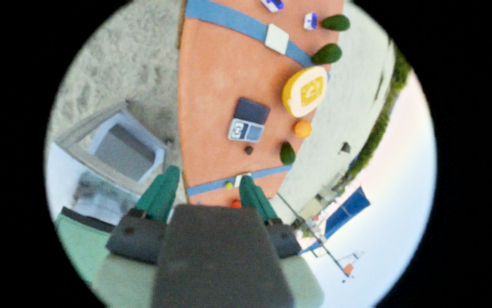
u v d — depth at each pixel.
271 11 0.149
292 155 0.415
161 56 0.411
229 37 0.172
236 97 0.273
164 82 0.506
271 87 0.299
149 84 0.469
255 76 0.257
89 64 0.199
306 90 0.274
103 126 0.352
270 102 0.331
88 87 0.264
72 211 0.107
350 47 0.843
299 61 0.272
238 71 0.231
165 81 0.506
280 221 0.076
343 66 1.024
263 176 0.564
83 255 0.078
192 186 0.374
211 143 0.320
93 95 0.308
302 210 6.813
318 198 5.803
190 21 0.120
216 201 0.504
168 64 0.456
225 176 0.434
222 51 0.188
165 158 0.577
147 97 0.504
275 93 0.318
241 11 0.138
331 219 7.660
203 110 0.253
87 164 0.146
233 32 0.168
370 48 0.991
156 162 0.623
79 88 0.226
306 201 5.425
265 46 0.214
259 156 0.462
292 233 0.058
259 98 0.306
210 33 0.153
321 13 0.165
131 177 0.491
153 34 0.312
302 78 0.241
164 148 0.614
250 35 0.182
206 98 0.239
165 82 0.509
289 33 0.205
